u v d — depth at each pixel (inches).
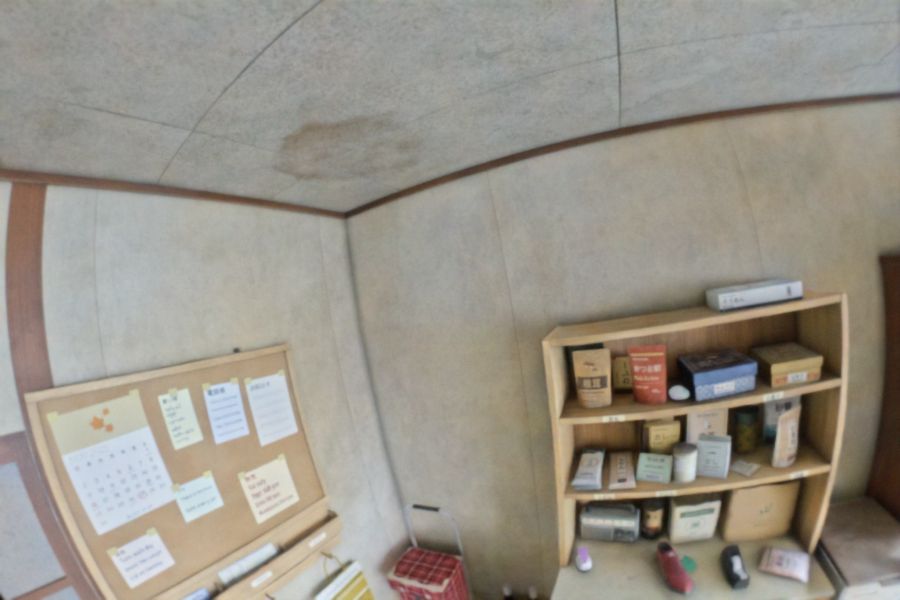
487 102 30.16
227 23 13.00
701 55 20.66
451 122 33.58
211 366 33.24
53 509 12.93
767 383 25.53
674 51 20.77
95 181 21.41
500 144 41.13
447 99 28.73
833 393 20.46
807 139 25.70
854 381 24.00
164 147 22.62
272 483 36.42
